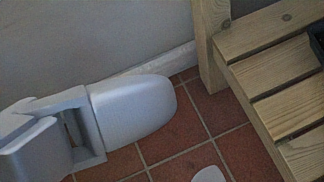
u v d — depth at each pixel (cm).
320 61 69.3
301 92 68.2
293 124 65.8
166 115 15.3
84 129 14.7
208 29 73.8
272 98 68.4
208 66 84.4
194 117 93.4
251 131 90.0
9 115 13.9
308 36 73.1
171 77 99.0
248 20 76.4
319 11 75.3
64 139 13.7
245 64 72.1
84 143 15.6
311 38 67.6
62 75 85.3
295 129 65.4
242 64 72.2
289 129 65.5
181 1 81.5
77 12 72.6
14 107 14.6
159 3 79.5
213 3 68.3
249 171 86.0
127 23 80.5
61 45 77.8
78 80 88.9
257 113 67.7
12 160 11.7
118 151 92.1
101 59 86.3
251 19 76.4
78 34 77.3
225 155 88.3
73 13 72.4
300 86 68.7
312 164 62.3
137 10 78.6
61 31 74.8
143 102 14.7
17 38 71.4
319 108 66.4
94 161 14.7
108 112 14.2
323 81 68.6
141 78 15.2
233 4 89.1
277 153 66.3
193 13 75.3
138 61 92.3
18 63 76.7
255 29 75.2
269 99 68.4
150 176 88.8
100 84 15.1
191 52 94.5
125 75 92.7
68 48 79.3
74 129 15.5
